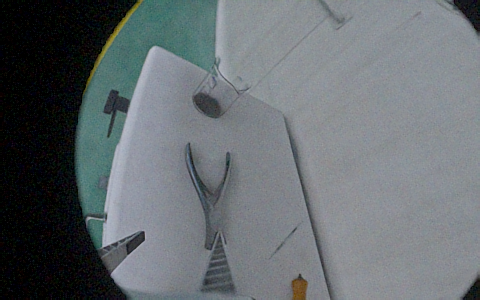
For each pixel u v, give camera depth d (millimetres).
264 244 414
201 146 412
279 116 743
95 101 748
